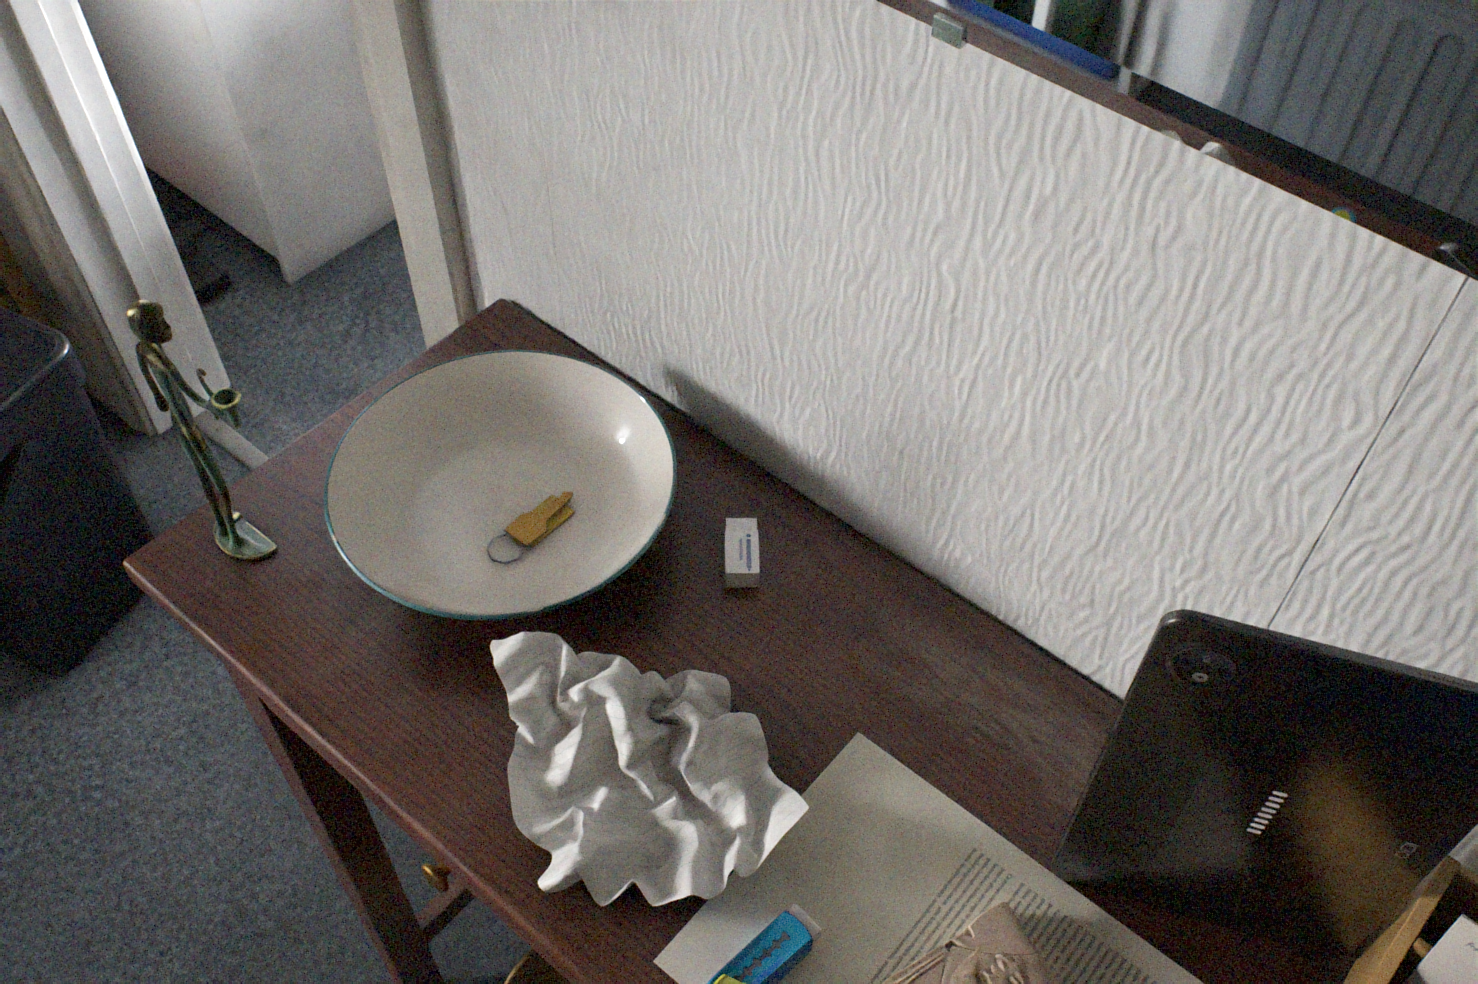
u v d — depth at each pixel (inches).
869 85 26.04
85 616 67.67
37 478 61.12
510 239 38.55
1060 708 32.24
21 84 61.60
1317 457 24.35
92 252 69.01
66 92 62.98
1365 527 24.59
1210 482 26.44
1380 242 21.03
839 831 30.03
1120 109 22.06
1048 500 29.96
